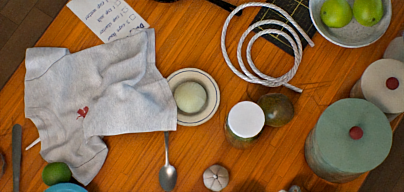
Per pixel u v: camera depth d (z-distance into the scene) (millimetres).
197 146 1525
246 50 1579
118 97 1501
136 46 1564
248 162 1516
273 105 1456
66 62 1553
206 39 1586
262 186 1503
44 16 2427
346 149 1347
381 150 1346
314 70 1567
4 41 2405
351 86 1557
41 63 1555
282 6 1602
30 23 2421
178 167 1514
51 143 1526
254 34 1589
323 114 1364
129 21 1597
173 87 1547
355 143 1349
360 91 1430
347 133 1354
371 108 1367
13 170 1494
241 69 1568
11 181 1508
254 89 1557
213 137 1530
